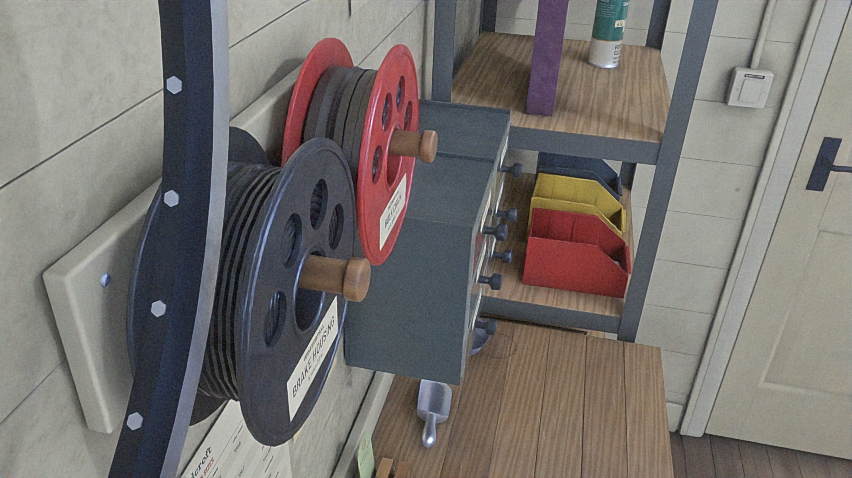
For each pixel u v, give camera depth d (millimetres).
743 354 2144
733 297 2036
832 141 1765
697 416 2283
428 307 873
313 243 441
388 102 592
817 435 2235
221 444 589
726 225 1945
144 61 410
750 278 1995
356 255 857
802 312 2035
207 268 303
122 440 281
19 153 325
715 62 1735
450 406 1171
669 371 2235
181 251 290
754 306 2053
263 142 547
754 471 2212
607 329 1352
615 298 1381
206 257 301
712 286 2049
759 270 1999
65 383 381
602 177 1747
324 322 488
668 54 1750
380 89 543
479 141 1023
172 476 295
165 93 280
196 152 288
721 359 2153
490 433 1123
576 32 1773
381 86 545
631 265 1485
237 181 412
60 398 379
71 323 358
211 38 282
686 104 1102
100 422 395
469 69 1434
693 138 1843
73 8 346
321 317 481
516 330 1349
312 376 479
